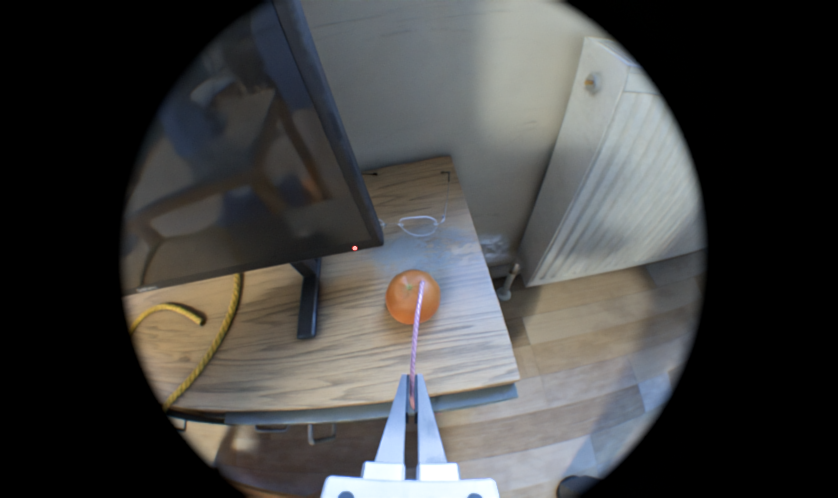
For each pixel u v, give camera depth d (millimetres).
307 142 186
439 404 273
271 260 303
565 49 336
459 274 333
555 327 804
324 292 345
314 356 299
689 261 840
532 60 351
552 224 522
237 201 220
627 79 256
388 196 430
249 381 290
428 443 117
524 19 302
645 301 797
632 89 266
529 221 635
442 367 275
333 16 282
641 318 770
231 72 136
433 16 296
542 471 597
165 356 319
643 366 690
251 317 338
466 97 395
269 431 599
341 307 330
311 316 314
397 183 445
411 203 415
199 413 567
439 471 101
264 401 276
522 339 800
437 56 340
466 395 274
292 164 199
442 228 378
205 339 328
